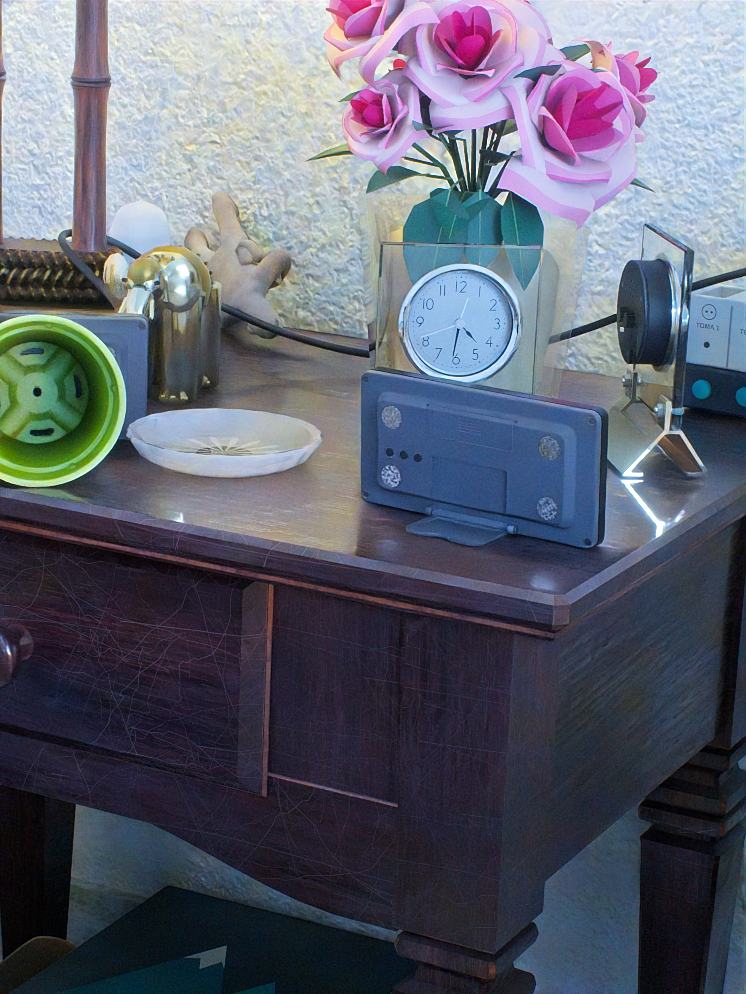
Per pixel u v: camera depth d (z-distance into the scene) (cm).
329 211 182.9
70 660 142.0
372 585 127.5
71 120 191.6
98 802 145.4
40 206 194.7
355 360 172.3
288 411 157.3
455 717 132.3
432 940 136.7
